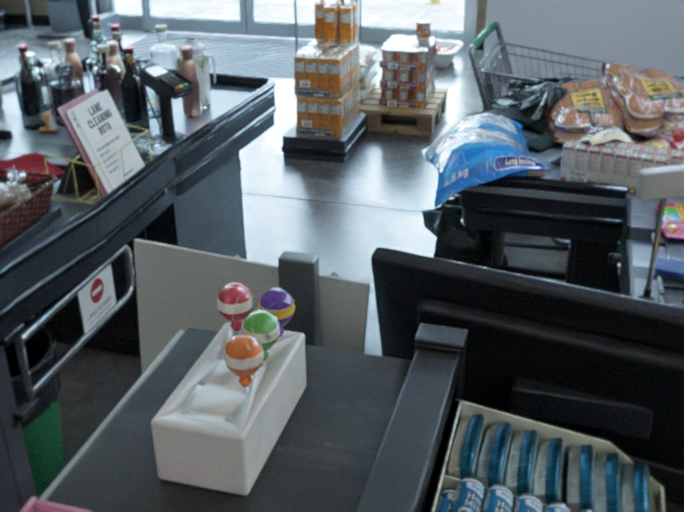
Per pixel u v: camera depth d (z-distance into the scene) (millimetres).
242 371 633
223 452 618
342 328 939
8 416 2237
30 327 2253
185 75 3127
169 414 632
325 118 5092
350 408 727
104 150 2556
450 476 708
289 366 697
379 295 933
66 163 2771
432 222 3219
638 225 2325
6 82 3584
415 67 5485
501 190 2590
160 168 2755
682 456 860
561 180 2544
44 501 573
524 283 844
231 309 701
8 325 2152
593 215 2556
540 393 863
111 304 2662
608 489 702
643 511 685
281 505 625
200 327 991
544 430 762
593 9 3971
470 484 679
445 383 739
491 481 699
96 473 656
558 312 839
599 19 3983
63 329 3376
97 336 3343
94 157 2513
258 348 636
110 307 2658
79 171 2534
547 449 738
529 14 4067
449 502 684
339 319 935
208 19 8092
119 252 2654
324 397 741
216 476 631
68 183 2534
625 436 876
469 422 752
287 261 895
